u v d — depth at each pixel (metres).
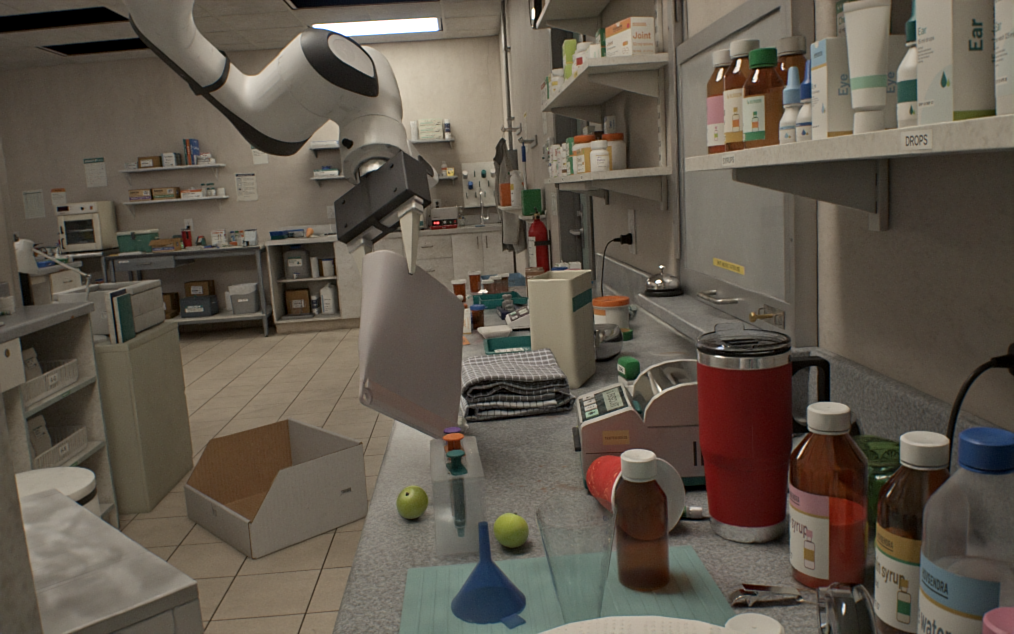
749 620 0.434
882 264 0.967
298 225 8.320
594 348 1.506
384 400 0.871
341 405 5.019
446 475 1.020
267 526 2.954
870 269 0.996
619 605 0.679
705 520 0.840
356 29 7.449
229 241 8.310
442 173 8.236
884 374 0.979
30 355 2.903
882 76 0.637
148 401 3.524
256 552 2.932
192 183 8.212
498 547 0.808
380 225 0.975
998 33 0.464
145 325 3.678
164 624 0.724
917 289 0.893
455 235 7.792
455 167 8.313
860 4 0.644
